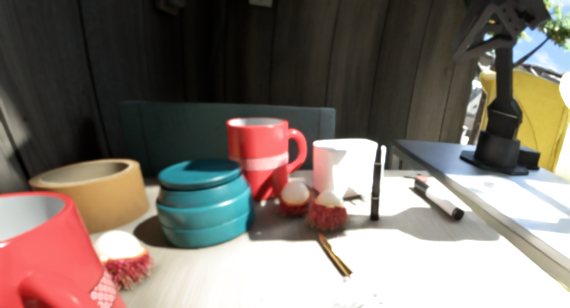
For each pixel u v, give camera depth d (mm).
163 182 125
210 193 156
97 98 133
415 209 375
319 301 178
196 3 316
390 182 438
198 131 245
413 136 1092
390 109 964
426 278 252
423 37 901
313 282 191
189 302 117
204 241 158
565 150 1570
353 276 209
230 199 176
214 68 466
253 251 187
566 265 369
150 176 210
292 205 247
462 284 262
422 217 360
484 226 394
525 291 284
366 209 329
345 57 746
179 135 226
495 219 454
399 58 880
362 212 319
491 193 512
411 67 932
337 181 313
